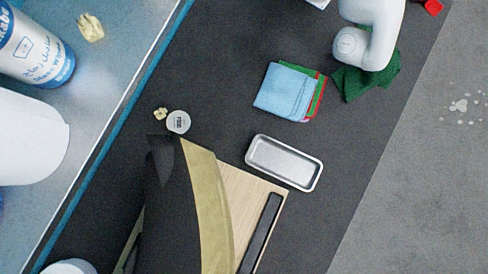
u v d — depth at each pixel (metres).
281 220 0.898
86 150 0.459
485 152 1.825
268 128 0.929
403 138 1.834
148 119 0.932
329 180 0.912
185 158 0.566
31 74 0.414
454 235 1.770
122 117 0.930
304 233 0.894
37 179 0.443
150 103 0.938
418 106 1.856
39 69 0.415
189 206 0.561
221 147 0.923
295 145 0.923
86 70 0.474
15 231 0.446
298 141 0.925
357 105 0.937
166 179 0.574
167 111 0.924
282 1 0.976
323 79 0.935
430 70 1.882
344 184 0.910
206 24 0.967
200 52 0.956
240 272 0.858
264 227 0.872
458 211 1.786
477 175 1.809
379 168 1.814
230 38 0.962
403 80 0.946
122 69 0.474
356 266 1.751
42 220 0.448
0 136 0.343
